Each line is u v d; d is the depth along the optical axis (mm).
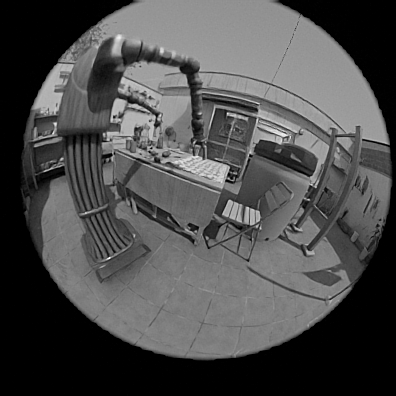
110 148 1934
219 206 1744
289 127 2368
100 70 102
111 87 197
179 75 2712
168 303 323
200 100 427
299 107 1977
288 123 2346
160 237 906
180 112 3200
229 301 401
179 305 330
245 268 732
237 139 3019
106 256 336
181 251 827
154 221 1078
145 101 635
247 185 1293
